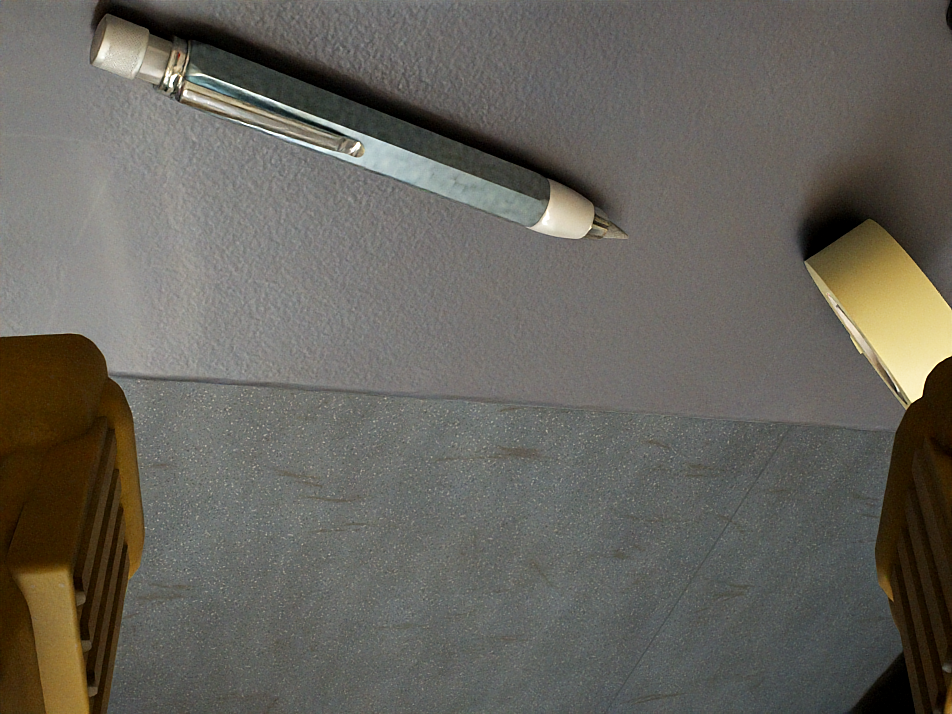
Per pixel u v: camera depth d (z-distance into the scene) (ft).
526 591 5.761
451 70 0.775
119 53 0.670
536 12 0.763
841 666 7.195
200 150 0.765
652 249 0.930
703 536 5.852
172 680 5.476
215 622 5.273
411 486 5.010
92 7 0.685
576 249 0.909
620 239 0.914
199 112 0.747
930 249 1.017
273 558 5.084
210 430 4.483
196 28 0.710
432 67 0.770
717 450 5.413
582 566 5.746
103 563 0.361
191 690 5.569
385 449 4.813
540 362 0.982
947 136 0.933
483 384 0.981
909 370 0.853
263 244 0.828
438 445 4.883
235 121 0.719
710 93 0.844
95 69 0.710
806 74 0.855
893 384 0.953
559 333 0.965
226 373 0.898
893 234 0.992
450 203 0.847
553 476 5.221
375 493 4.978
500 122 0.813
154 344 0.861
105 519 0.379
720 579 6.161
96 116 0.730
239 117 0.704
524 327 0.950
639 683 6.669
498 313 0.932
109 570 0.379
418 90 0.779
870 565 6.477
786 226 0.952
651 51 0.807
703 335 1.013
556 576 5.744
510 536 5.430
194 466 4.588
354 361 0.925
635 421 5.118
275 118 0.712
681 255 0.943
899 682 7.563
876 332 0.855
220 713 5.760
